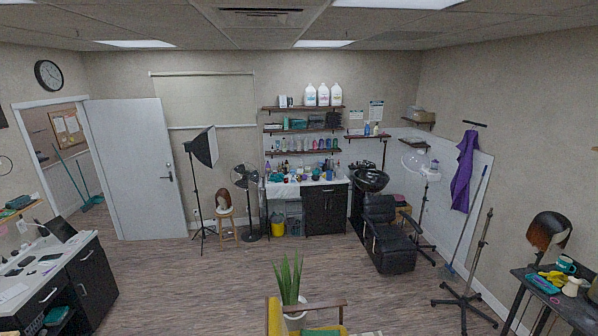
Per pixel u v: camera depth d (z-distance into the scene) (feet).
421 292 9.005
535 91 6.604
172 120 10.868
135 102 9.839
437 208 10.962
